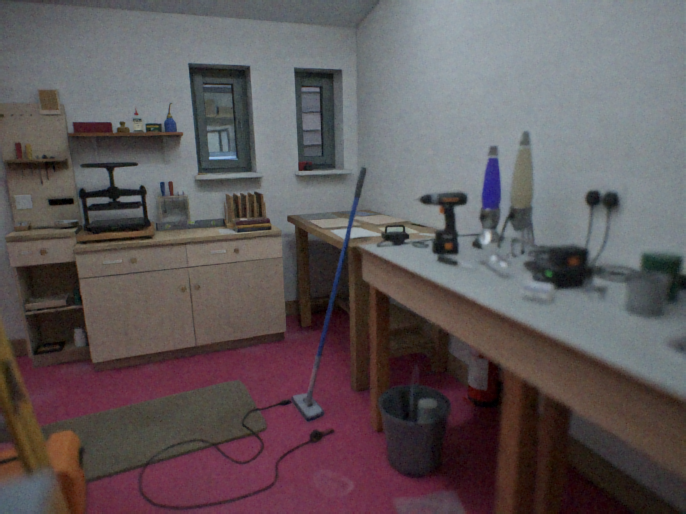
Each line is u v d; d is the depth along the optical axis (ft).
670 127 4.748
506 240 6.942
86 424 7.558
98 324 9.118
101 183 10.168
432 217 9.138
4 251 9.768
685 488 4.987
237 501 5.866
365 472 6.339
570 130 5.894
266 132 11.235
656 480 5.290
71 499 5.306
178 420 7.614
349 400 8.155
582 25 5.577
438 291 4.976
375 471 6.354
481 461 6.508
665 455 2.786
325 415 7.713
